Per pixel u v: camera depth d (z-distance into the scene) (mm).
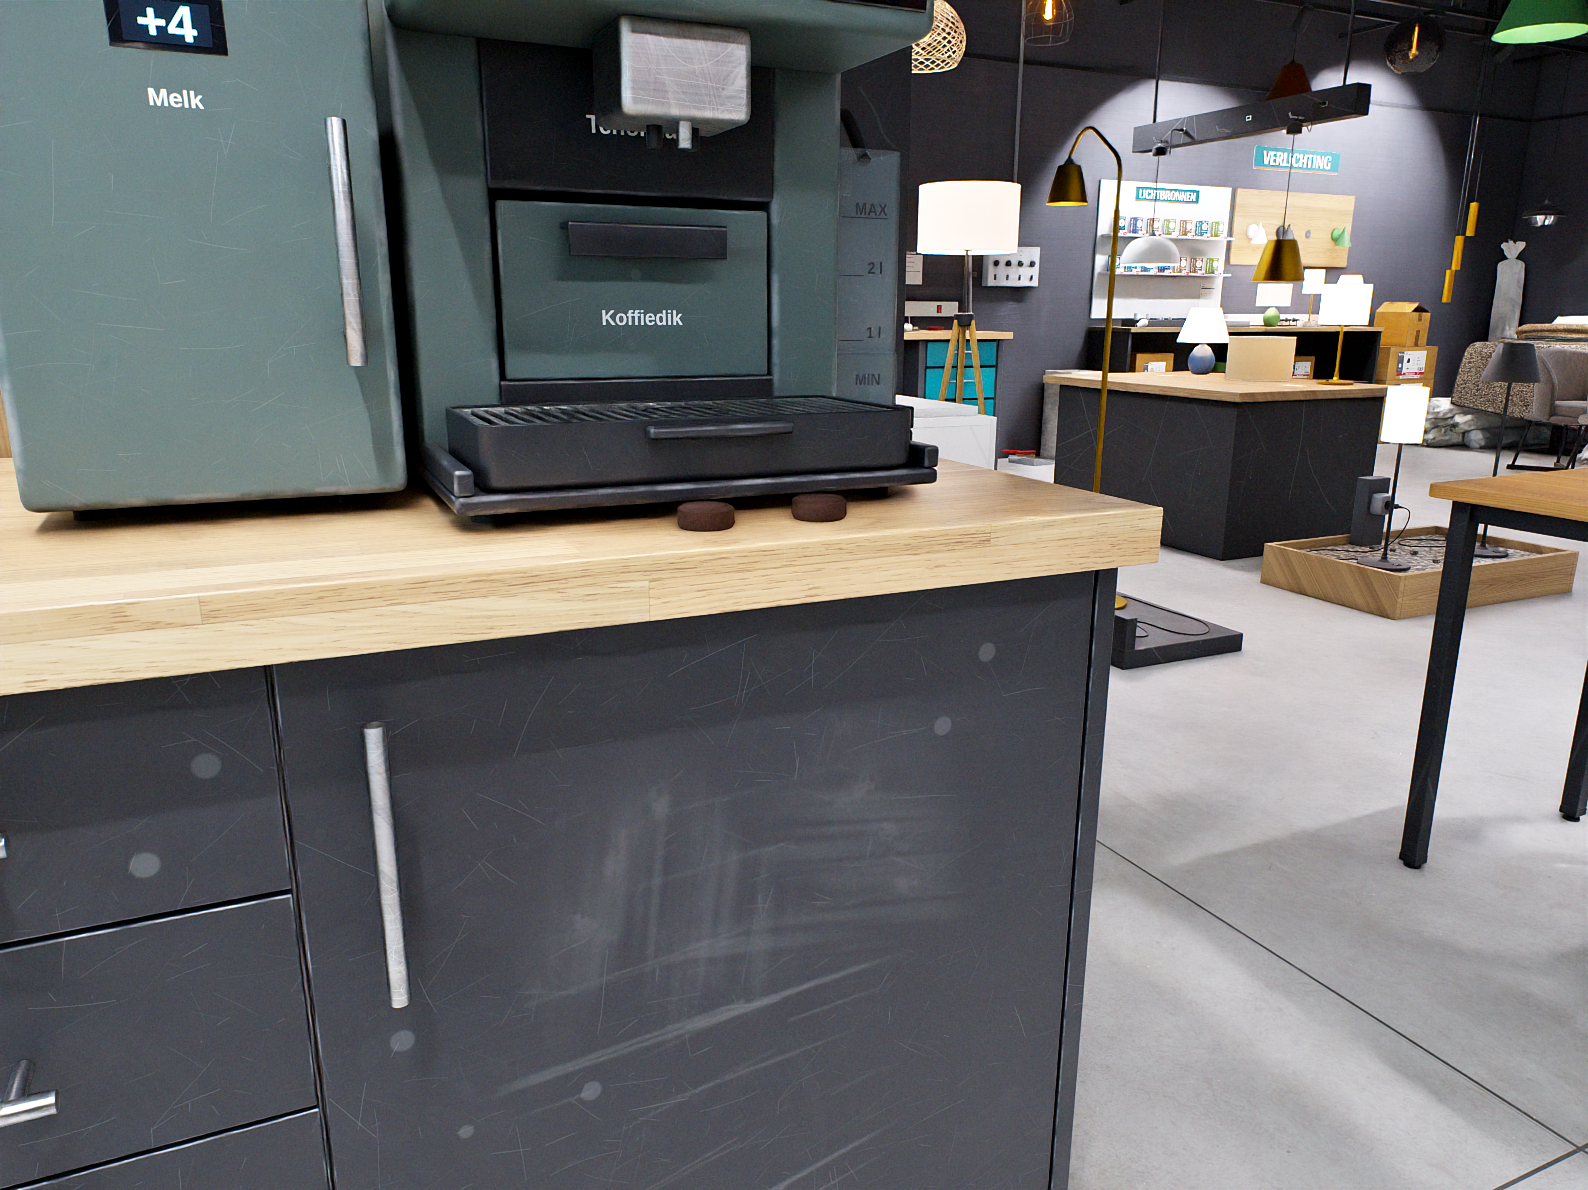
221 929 623
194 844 606
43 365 649
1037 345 7957
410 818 654
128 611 531
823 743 764
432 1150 711
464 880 677
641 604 641
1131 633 3329
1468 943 1916
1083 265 7963
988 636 803
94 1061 611
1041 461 7699
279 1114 668
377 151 698
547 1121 742
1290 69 5917
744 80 730
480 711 657
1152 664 3395
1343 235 8786
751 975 785
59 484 666
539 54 779
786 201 880
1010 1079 921
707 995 773
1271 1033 1675
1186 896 2064
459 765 659
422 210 771
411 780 649
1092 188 7843
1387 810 2424
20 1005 588
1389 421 4008
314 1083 667
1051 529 754
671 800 725
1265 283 8724
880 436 788
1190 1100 1532
